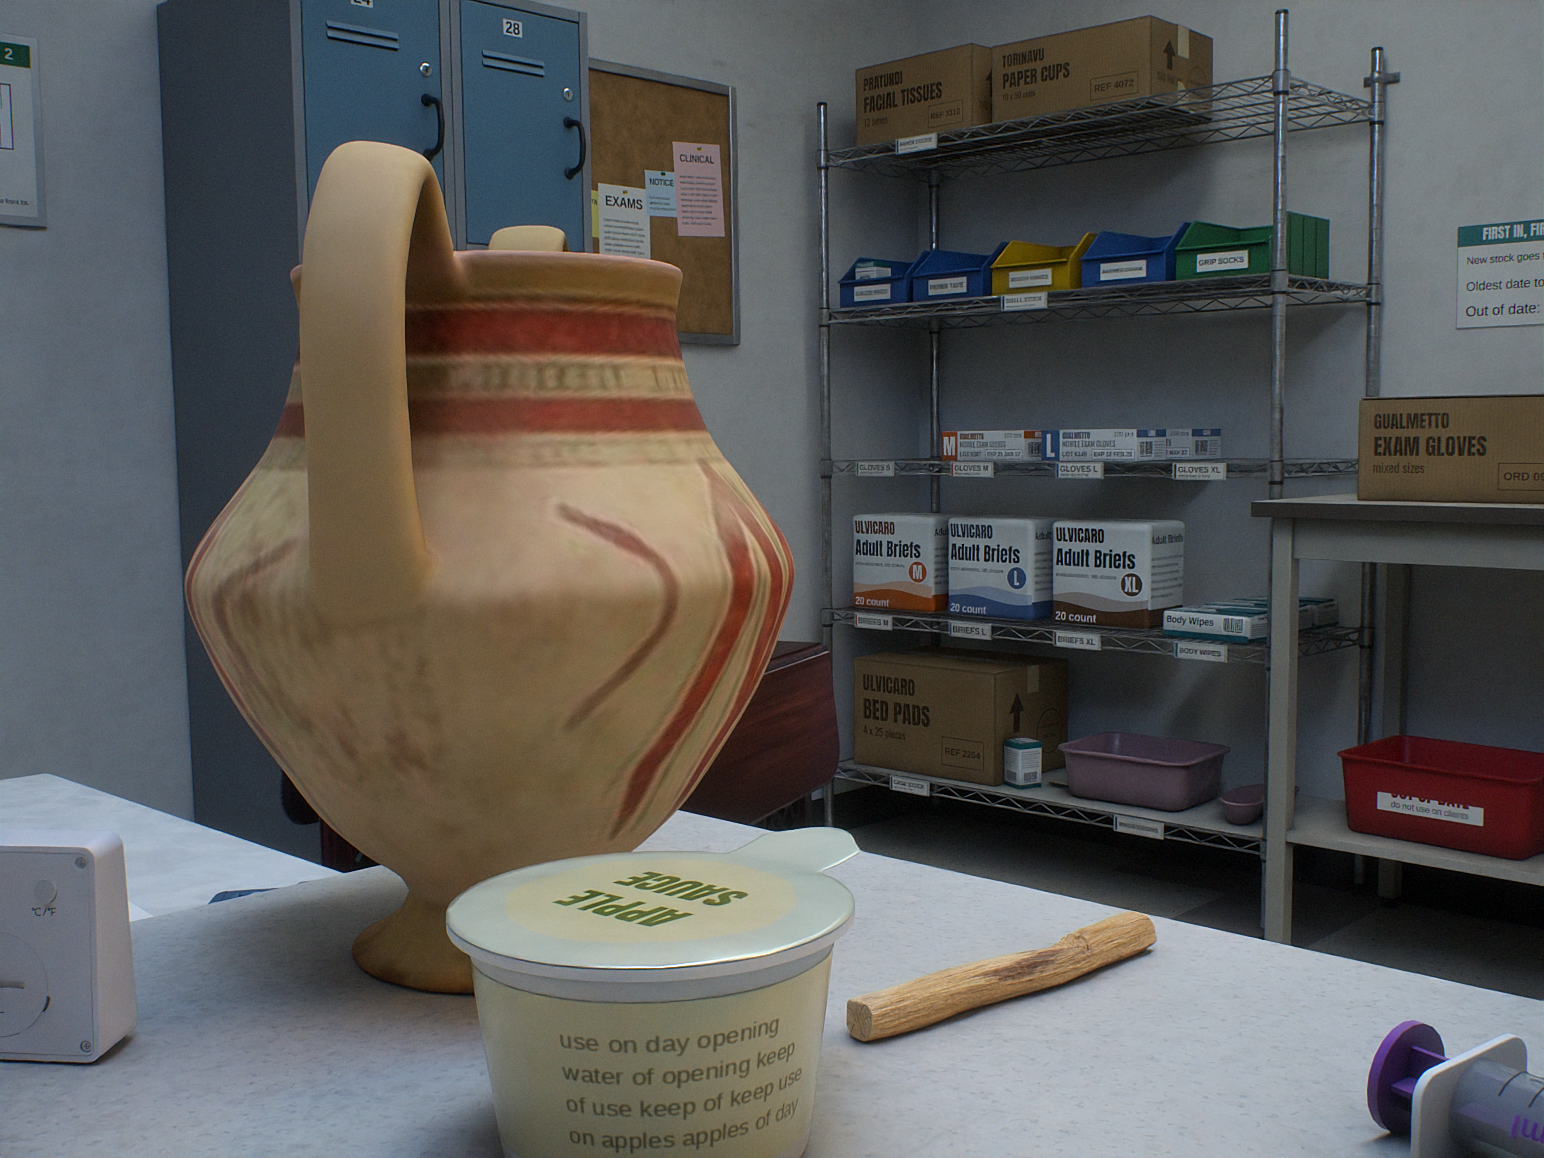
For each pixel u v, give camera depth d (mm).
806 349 4040
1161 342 3837
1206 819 3429
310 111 2535
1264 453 3676
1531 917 3334
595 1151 279
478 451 362
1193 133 3702
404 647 349
